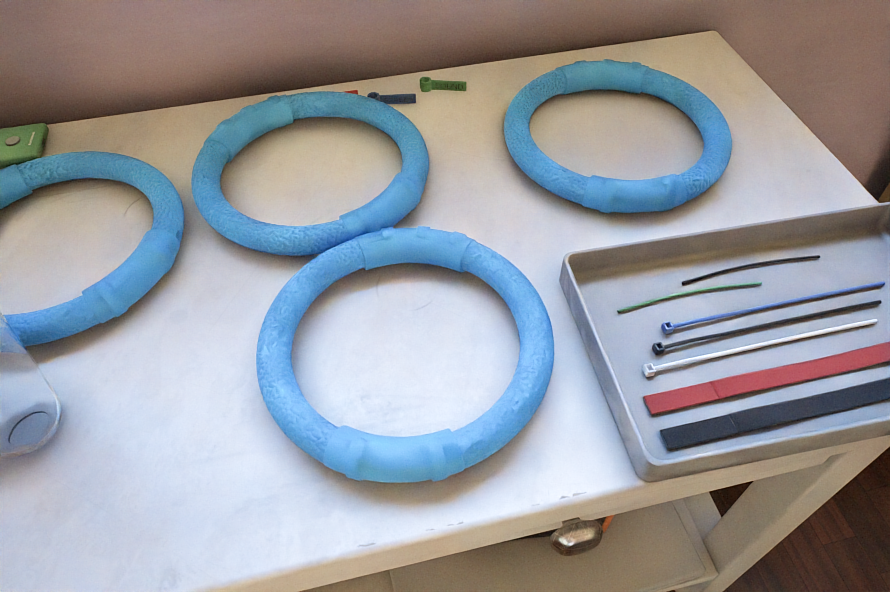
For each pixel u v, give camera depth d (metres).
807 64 0.717
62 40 0.520
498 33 0.603
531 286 0.405
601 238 0.462
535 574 0.680
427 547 0.341
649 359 0.394
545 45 0.624
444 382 0.389
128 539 0.333
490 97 0.570
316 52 0.576
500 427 0.344
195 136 0.540
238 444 0.366
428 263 0.436
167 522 0.339
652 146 0.525
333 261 0.419
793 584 0.835
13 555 0.329
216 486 0.351
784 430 0.364
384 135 0.538
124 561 0.327
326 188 0.498
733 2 0.635
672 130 0.538
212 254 0.457
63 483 0.353
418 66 0.610
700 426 0.363
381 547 0.330
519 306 0.396
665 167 0.509
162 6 0.517
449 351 0.403
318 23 0.557
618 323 0.412
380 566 0.443
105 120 0.555
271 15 0.542
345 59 0.588
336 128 0.545
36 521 0.340
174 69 0.559
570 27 0.615
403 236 0.428
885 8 0.683
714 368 0.390
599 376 0.382
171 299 0.432
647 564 0.686
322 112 0.535
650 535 0.704
